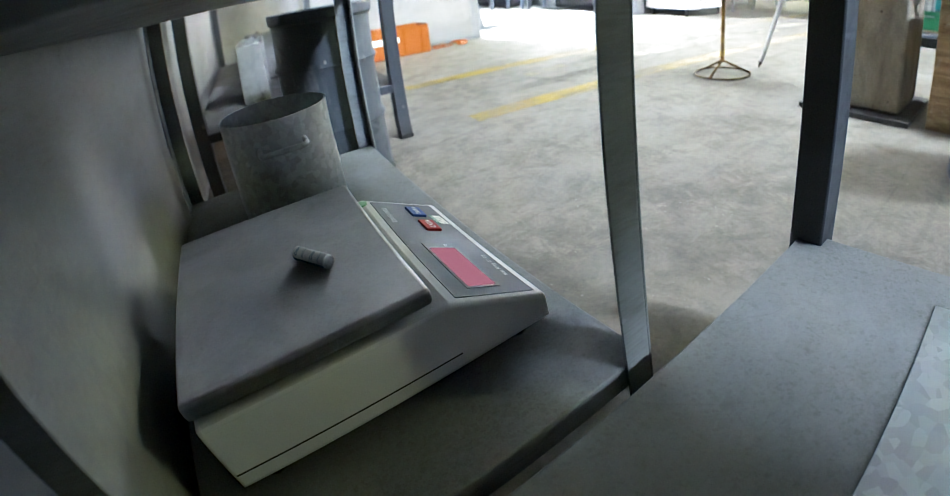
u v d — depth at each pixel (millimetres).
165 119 506
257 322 244
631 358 400
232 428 181
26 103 101
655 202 960
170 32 698
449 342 347
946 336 350
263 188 499
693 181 1059
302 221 390
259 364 209
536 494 220
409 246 425
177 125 530
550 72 2148
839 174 494
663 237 834
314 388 243
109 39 291
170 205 465
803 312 396
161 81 489
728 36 3316
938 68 1351
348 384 268
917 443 254
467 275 408
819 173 475
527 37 3340
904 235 834
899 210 928
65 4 58
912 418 274
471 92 1802
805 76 455
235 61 1945
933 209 927
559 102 1660
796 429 277
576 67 2253
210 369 187
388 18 1153
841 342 357
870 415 284
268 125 488
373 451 268
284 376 232
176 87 702
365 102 855
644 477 240
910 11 1376
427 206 573
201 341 205
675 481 239
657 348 572
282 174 515
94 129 226
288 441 219
